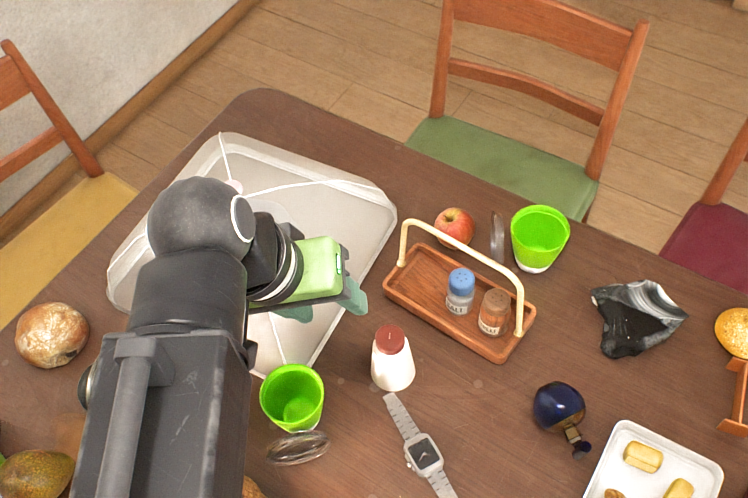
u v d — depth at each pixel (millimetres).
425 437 938
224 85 2443
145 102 2399
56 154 2186
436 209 1156
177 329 418
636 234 1986
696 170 2091
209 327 432
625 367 984
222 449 395
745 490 884
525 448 933
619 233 1992
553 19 1364
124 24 2188
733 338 965
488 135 1604
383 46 2489
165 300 435
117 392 363
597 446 927
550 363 995
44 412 1014
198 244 475
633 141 2169
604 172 2113
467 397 977
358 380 1003
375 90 2375
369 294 1079
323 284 590
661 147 2148
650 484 893
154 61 2362
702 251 1391
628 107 2246
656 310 983
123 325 1082
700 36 2395
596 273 1068
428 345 1025
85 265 1149
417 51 2462
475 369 999
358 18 2581
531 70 2369
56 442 988
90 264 1149
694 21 2437
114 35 2174
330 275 591
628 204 2044
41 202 2208
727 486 888
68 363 1054
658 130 2185
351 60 2463
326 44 2518
